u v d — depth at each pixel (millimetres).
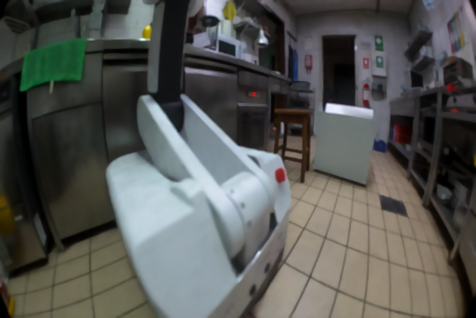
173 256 201
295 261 578
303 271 526
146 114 430
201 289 213
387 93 2121
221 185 343
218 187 310
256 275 346
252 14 2013
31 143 243
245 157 433
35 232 220
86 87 461
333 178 1303
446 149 433
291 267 553
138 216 218
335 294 402
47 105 303
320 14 2748
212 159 491
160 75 445
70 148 440
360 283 402
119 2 716
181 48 474
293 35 3176
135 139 708
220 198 292
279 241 463
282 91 1870
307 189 1147
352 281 424
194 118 516
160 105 474
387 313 240
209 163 504
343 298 377
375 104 2372
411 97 1017
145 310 353
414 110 967
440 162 489
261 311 401
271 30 4207
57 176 386
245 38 2002
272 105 5552
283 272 536
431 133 637
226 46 1382
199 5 459
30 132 232
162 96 474
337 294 399
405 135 1658
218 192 300
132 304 355
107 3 637
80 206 495
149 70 468
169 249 200
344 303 358
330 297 398
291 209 927
